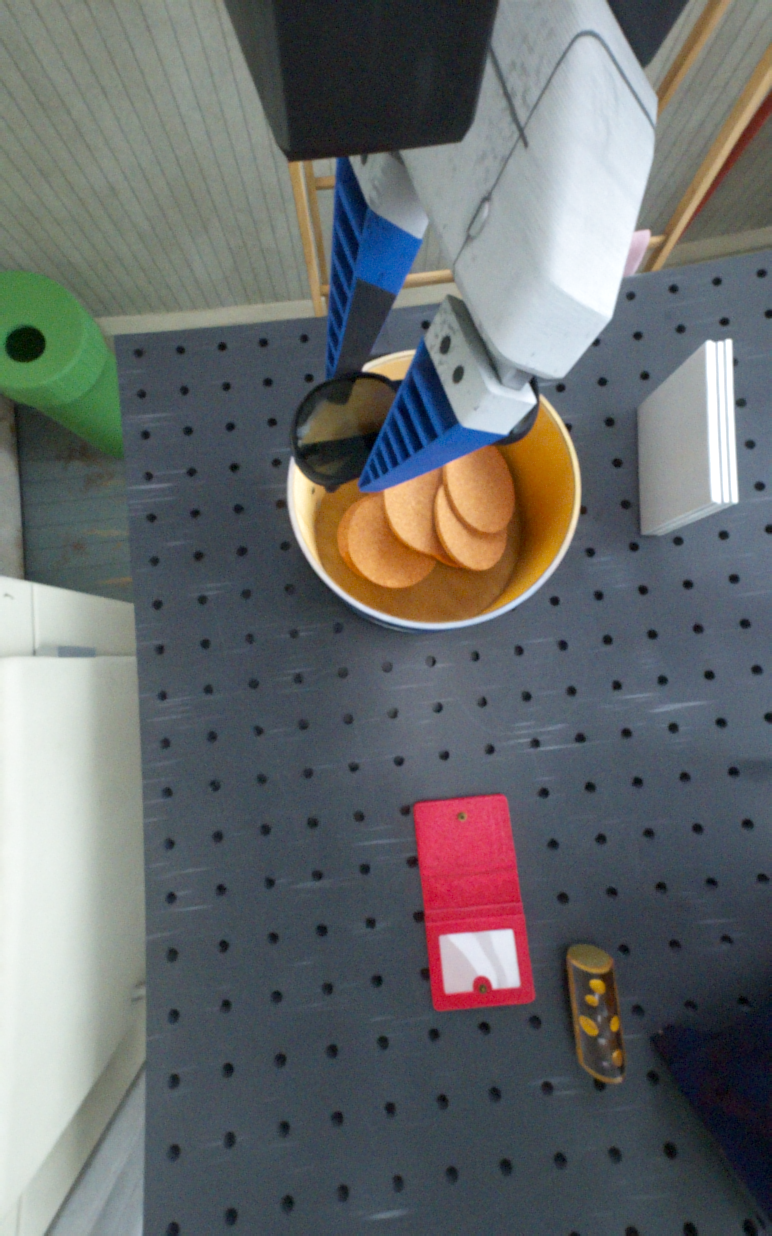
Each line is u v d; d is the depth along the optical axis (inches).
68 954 13.90
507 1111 12.34
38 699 13.75
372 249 4.98
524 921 12.73
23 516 44.09
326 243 34.60
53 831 13.75
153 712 13.65
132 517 14.46
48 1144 12.91
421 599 13.76
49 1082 13.00
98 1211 14.96
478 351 3.81
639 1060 12.51
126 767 17.62
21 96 25.56
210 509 14.51
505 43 2.72
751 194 36.84
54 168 28.53
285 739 13.55
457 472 11.74
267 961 12.76
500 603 11.46
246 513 14.50
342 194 5.05
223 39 24.13
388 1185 12.13
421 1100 12.36
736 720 13.69
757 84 19.43
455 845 12.94
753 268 15.66
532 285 2.93
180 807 13.28
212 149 28.22
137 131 27.14
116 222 31.63
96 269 34.70
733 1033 11.70
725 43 27.76
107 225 31.77
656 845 13.20
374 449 5.90
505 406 3.96
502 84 2.78
